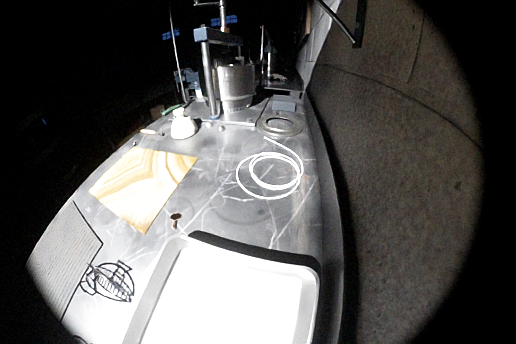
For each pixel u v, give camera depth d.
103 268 0.138
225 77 0.420
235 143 0.389
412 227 0.057
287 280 0.151
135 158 0.357
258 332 0.103
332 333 0.069
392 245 0.071
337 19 0.119
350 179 0.177
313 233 0.200
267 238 0.200
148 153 0.372
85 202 0.233
